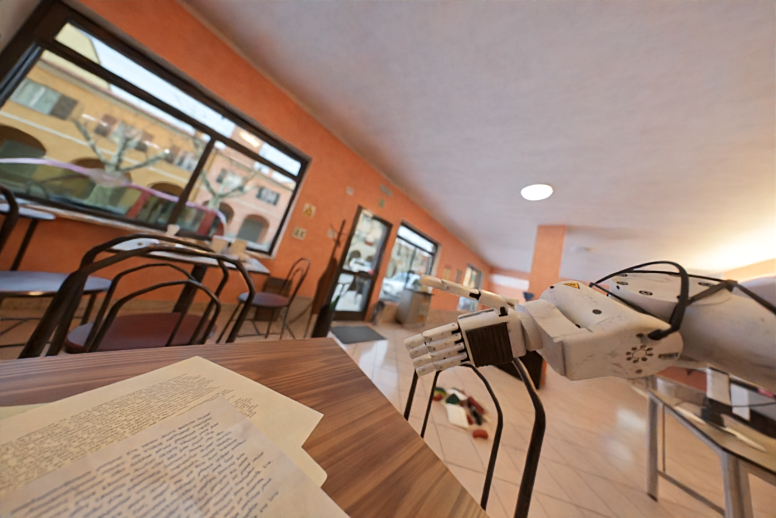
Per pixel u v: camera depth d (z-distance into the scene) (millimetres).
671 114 1465
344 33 1538
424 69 1620
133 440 196
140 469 179
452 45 1411
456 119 1996
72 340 640
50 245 1383
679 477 1819
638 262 4188
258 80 2100
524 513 372
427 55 1516
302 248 2618
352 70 1809
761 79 1209
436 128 2183
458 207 4043
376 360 2236
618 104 1485
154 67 1698
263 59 1976
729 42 1103
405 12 1314
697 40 1117
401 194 4002
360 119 2386
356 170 3128
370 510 195
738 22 1041
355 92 2030
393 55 1586
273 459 213
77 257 1454
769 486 2239
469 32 1318
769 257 2838
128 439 195
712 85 1272
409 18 1337
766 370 161
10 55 1338
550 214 3280
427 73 1643
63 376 248
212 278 1985
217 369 319
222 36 1859
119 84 1600
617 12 1085
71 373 254
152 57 1674
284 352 422
